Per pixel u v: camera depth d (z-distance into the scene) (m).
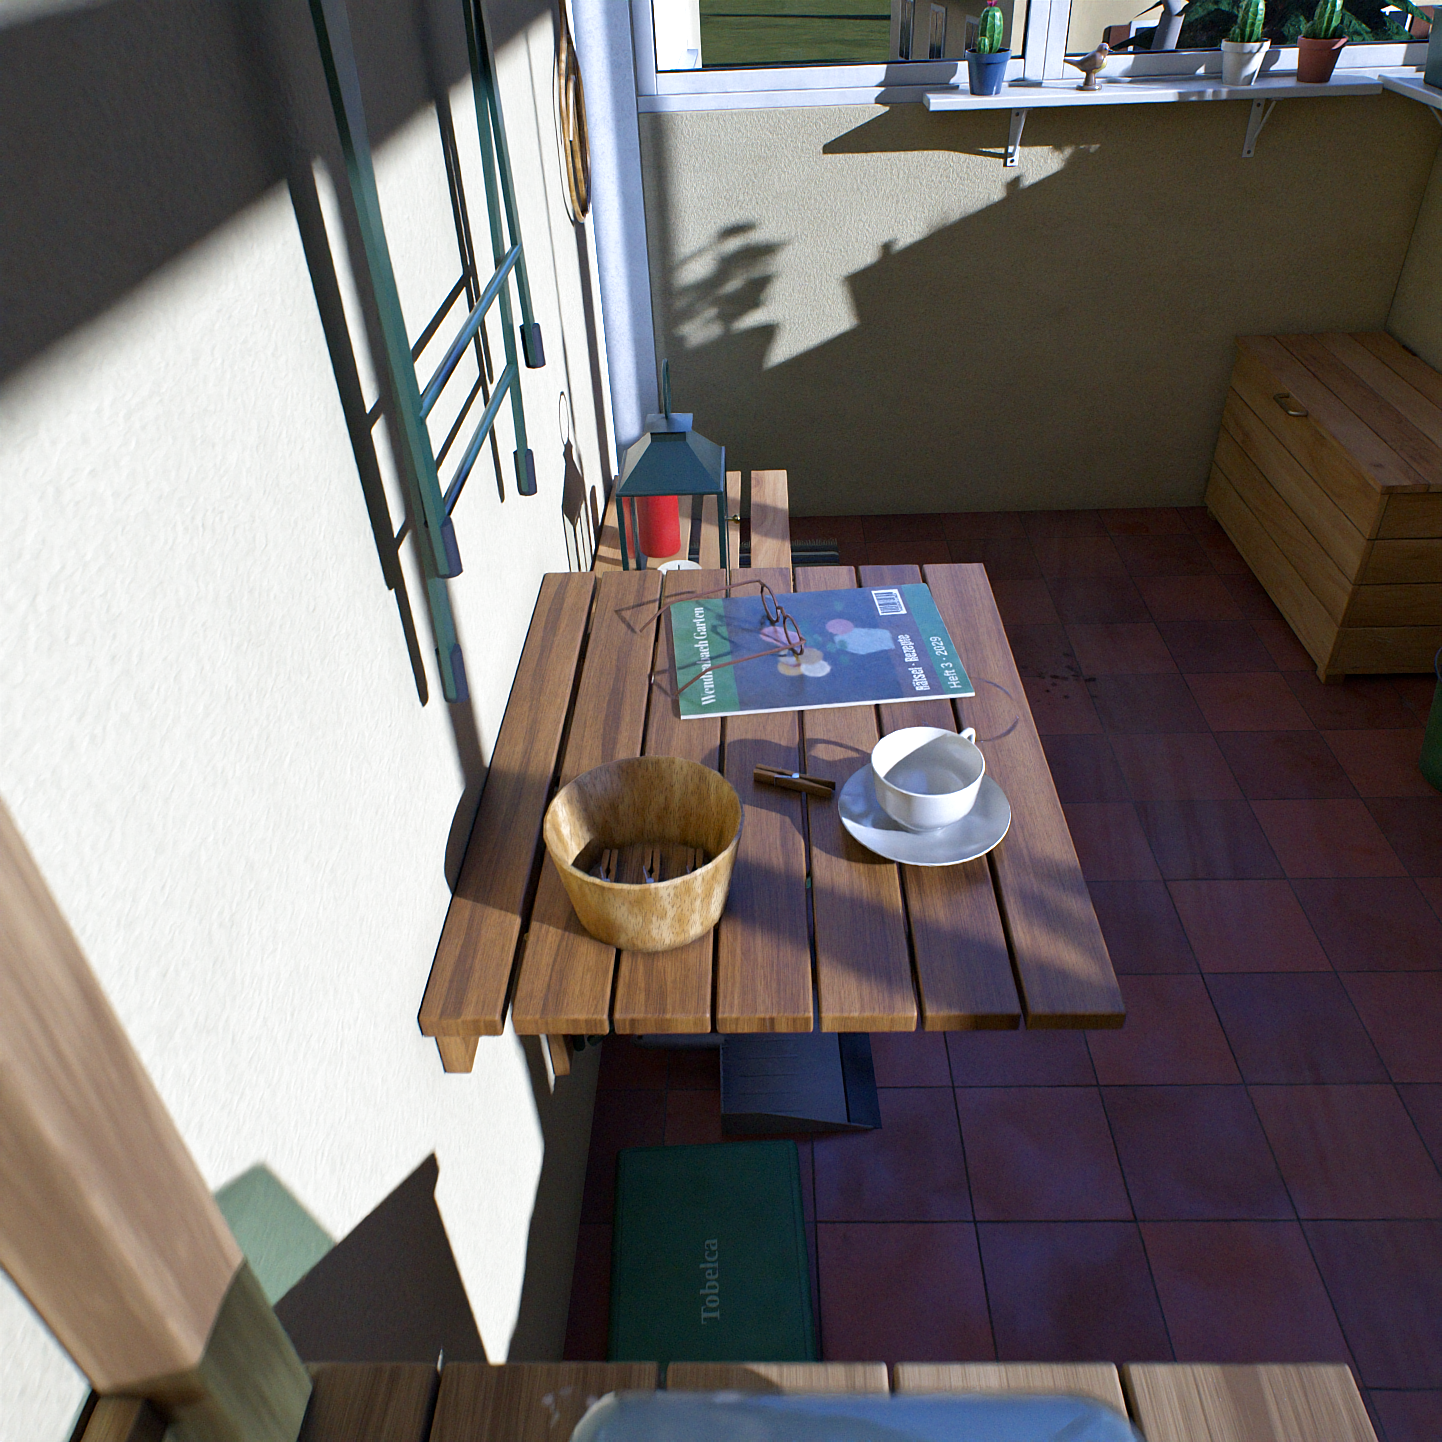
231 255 0.567
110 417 0.459
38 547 0.412
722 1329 1.354
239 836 0.564
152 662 0.487
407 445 0.725
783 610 1.192
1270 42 2.334
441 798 0.910
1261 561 2.628
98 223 0.454
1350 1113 1.584
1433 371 2.510
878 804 0.988
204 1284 0.420
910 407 2.870
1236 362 2.745
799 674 1.154
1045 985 0.837
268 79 0.614
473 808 1.007
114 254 0.465
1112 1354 1.345
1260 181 2.553
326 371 0.688
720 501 1.415
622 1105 1.637
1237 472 2.752
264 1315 0.468
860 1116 1.603
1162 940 1.842
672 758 0.930
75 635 0.433
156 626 0.491
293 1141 0.619
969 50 2.387
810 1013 0.825
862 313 2.737
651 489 1.413
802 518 3.040
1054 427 2.894
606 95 2.449
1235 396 2.755
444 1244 0.894
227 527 0.557
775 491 1.868
